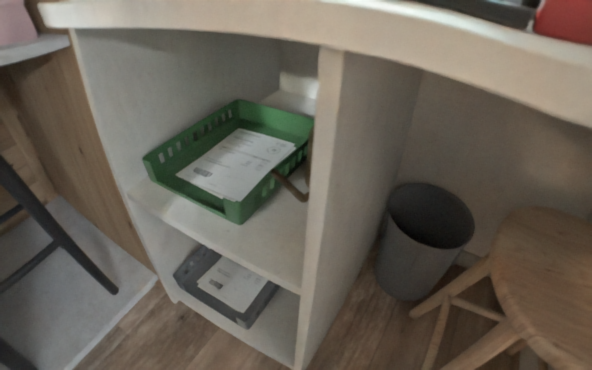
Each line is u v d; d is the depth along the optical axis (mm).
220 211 514
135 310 786
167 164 600
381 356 723
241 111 751
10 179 438
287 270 435
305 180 576
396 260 766
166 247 711
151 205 523
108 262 800
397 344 747
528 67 120
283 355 653
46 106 591
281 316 731
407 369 691
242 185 564
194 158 627
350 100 247
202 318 791
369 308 834
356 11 151
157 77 518
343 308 835
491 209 786
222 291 768
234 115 743
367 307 837
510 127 640
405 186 833
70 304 679
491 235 829
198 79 615
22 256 775
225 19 193
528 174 672
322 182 277
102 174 592
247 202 477
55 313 652
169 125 592
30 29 362
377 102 339
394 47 153
